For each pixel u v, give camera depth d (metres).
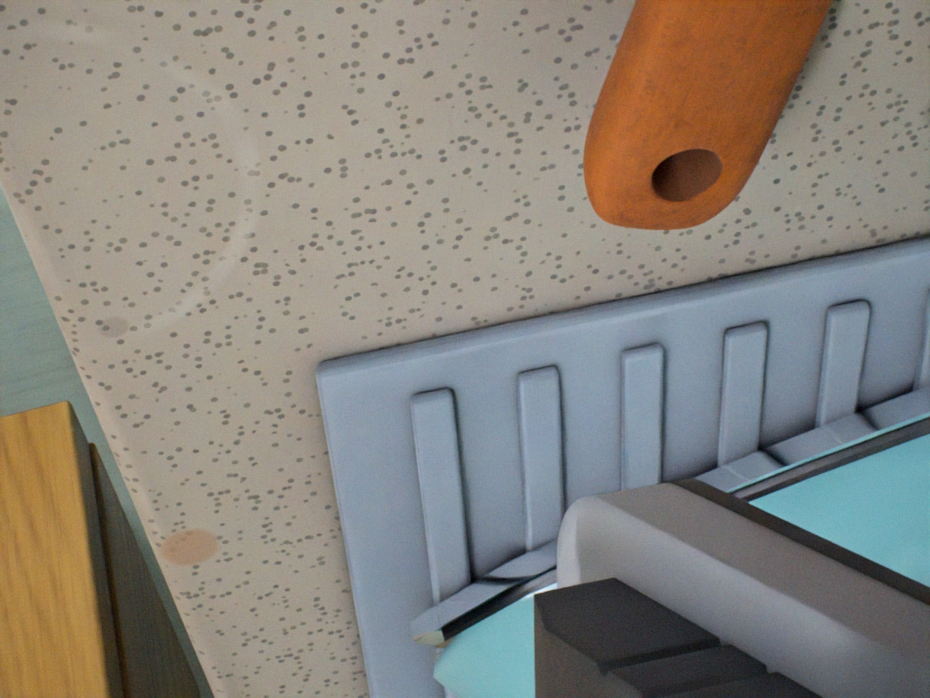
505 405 0.394
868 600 0.098
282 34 0.323
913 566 0.397
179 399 0.379
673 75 0.302
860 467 0.410
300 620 0.439
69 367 0.737
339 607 0.438
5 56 0.314
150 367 0.371
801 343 0.400
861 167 0.375
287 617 0.437
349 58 0.329
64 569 0.499
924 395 0.411
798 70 0.309
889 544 0.400
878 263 0.388
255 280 0.361
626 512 0.112
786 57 0.304
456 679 0.419
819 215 0.382
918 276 0.393
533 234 0.368
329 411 0.384
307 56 0.327
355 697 0.465
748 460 0.415
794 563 0.103
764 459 0.414
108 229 0.345
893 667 0.092
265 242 0.355
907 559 0.398
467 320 0.381
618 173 0.316
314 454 0.400
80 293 0.354
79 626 0.488
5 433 0.528
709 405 0.408
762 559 0.104
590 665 0.103
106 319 0.360
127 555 0.556
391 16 0.325
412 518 0.413
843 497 0.407
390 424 0.390
